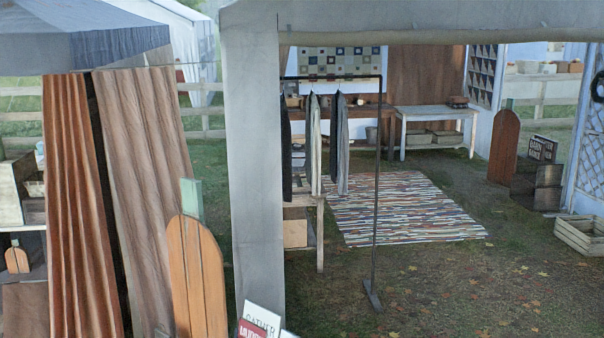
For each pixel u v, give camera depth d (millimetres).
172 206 2811
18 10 2409
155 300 2921
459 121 7735
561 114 10234
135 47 3531
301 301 3659
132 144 2557
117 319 2638
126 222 2639
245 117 2828
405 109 7316
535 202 5279
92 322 2608
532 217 5183
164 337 2643
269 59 2737
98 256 2527
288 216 4085
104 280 2557
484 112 7202
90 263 2472
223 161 7292
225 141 8486
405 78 7538
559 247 4502
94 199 2391
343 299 3715
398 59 7442
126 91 2452
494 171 6271
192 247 2526
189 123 9831
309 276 4042
